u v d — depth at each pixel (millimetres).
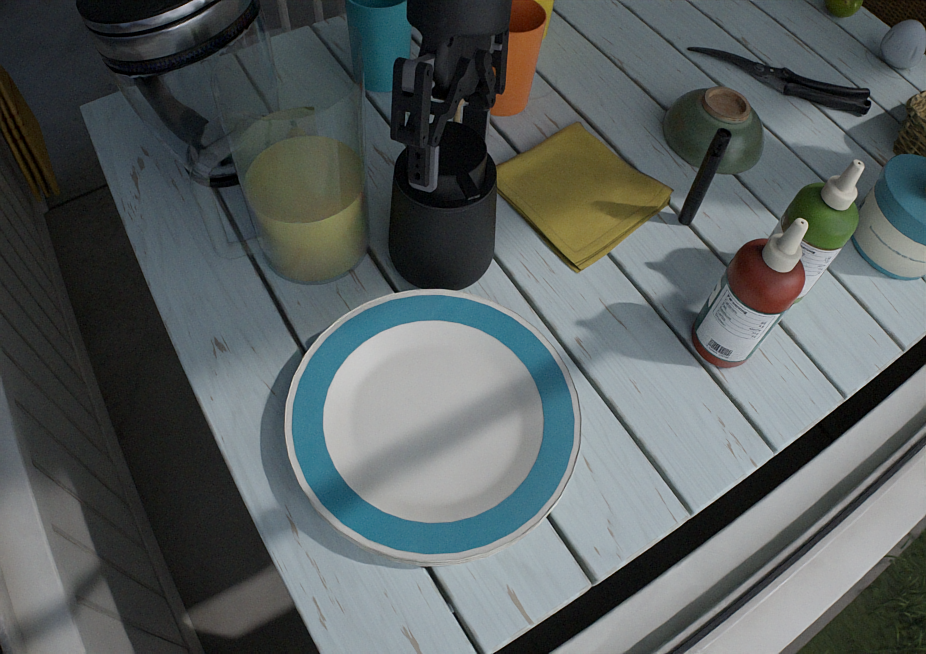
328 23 838
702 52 852
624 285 651
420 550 478
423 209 542
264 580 1182
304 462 506
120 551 951
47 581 581
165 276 622
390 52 724
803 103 825
